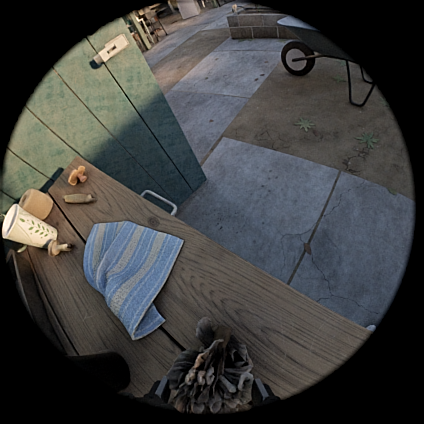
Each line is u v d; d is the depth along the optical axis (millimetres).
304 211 1039
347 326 179
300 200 1076
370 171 1014
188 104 1911
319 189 1069
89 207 403
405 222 821
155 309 248
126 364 225
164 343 230
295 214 1048
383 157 1022
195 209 1271
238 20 2164
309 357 178
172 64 2619
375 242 844
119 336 251
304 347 184
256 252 1018
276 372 181
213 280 251
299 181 1133
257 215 1116
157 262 286
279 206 1099
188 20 3961
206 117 1709
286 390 167
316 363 172
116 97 652
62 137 596
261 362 190
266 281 231
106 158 758
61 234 394
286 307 210
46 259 374
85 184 450
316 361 173
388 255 794
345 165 1084
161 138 894
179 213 1297
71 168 515
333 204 1004
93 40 481
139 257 300
